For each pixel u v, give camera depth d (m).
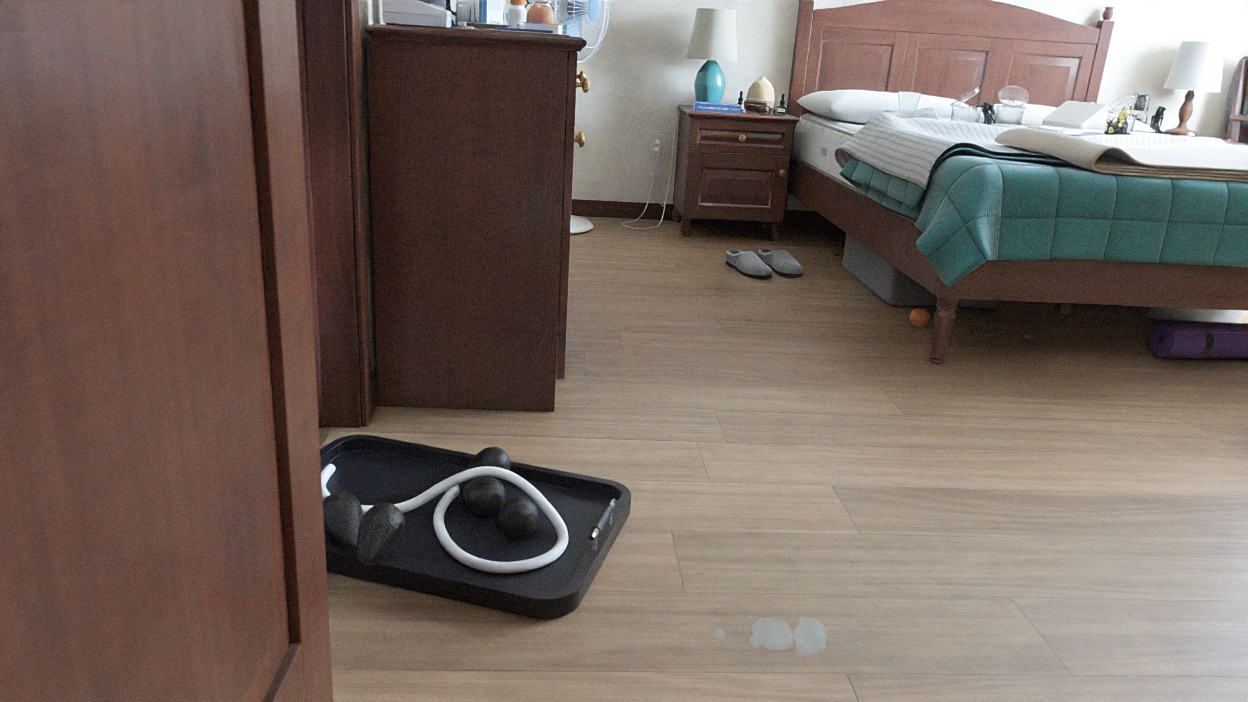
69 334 0.487
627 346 2.556
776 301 3.109
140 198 0.560
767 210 4.004
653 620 1.354
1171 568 1.588
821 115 3.985
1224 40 4.291
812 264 3.682
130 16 0.538
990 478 1.888
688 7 4.093
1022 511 1.757
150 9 0.562
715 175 3.941
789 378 2.388
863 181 3.044
